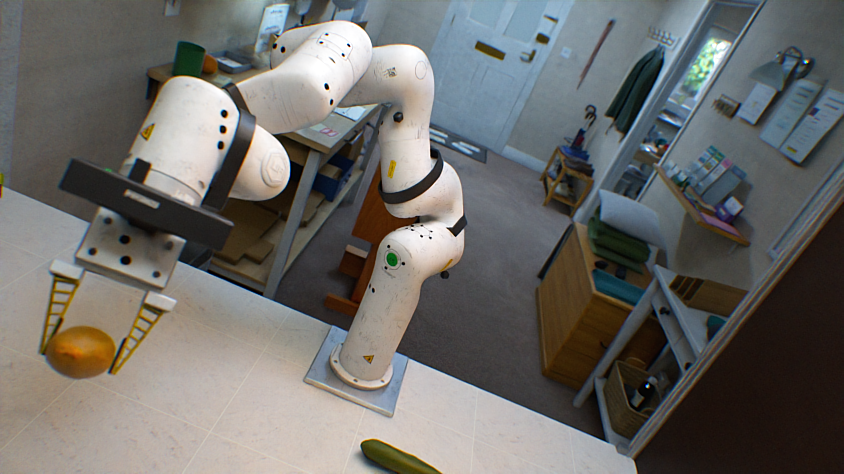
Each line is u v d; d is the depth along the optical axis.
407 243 0.931
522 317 3.310
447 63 5.839
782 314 0.951
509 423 1.144
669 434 1.115
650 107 4.558
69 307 0.965
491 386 2.647
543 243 4.424
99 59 1.667
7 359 0.838
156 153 0.506
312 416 0.966
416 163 0.925
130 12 1.715
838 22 2.524
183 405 0.887
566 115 5.876
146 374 0.909
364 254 2.962
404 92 0.868
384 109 3.429
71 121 1.661
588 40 5.558
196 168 0.523
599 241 3.089
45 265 1.026
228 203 2.637
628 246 3.069
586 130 5.685
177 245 0.515
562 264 3.360
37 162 1.593
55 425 0.781
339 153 3.353
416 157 0.924
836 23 2.535
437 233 0.984
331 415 0.984
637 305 2.527
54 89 1.536
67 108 1.620
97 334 0.468
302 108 0.706
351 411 1.010
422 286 3.175
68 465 0.742
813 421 0.802
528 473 1.047
